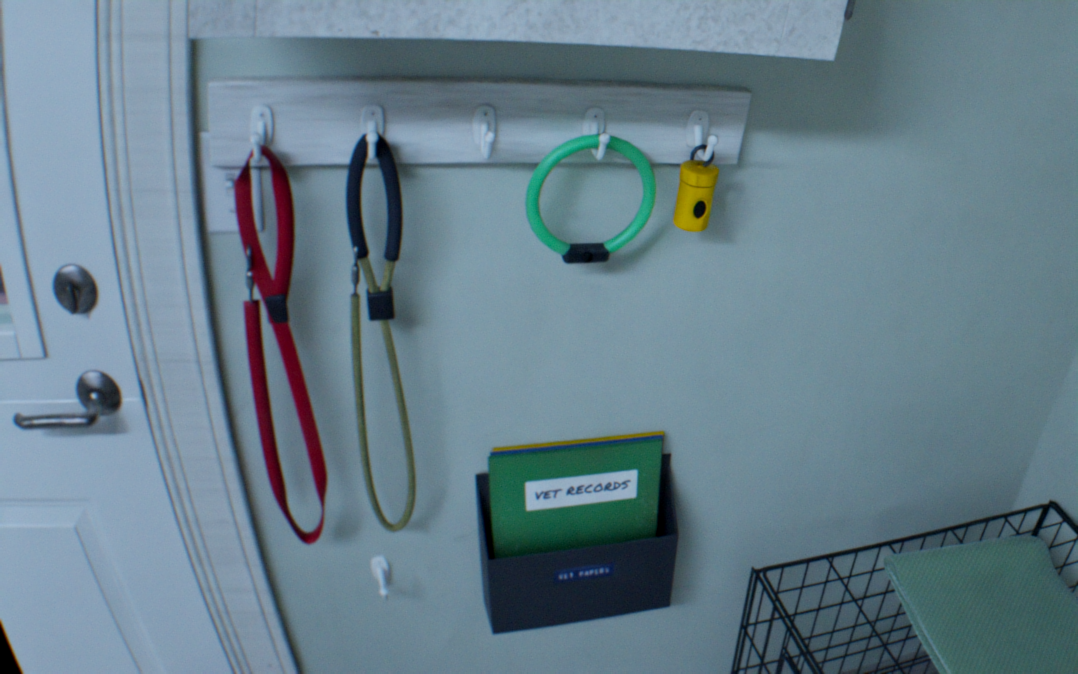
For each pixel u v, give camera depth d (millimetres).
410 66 821
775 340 1257
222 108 705
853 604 1676
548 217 989
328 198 830
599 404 1151
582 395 1130
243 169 714
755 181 1116
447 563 1134
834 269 1250
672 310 1142
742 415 1293
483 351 1021
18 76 556
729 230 1130
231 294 805
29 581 736
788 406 1331
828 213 1198
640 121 975
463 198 921
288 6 548
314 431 883
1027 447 1705
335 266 867
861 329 1332
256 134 693
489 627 1230
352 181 787
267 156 723
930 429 1528
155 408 784
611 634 1376
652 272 1100
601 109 938
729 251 1146
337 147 796
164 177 695
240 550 915
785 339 1265
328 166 816
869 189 1214
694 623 1468
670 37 737
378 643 1128
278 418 899
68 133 618
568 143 905
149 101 655
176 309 756
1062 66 1283
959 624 1270
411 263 919
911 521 1633
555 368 1088
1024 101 1279
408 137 837
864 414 1425
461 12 630
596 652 1379
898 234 1279
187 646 933
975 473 1660
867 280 1291
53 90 590
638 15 712
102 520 791
